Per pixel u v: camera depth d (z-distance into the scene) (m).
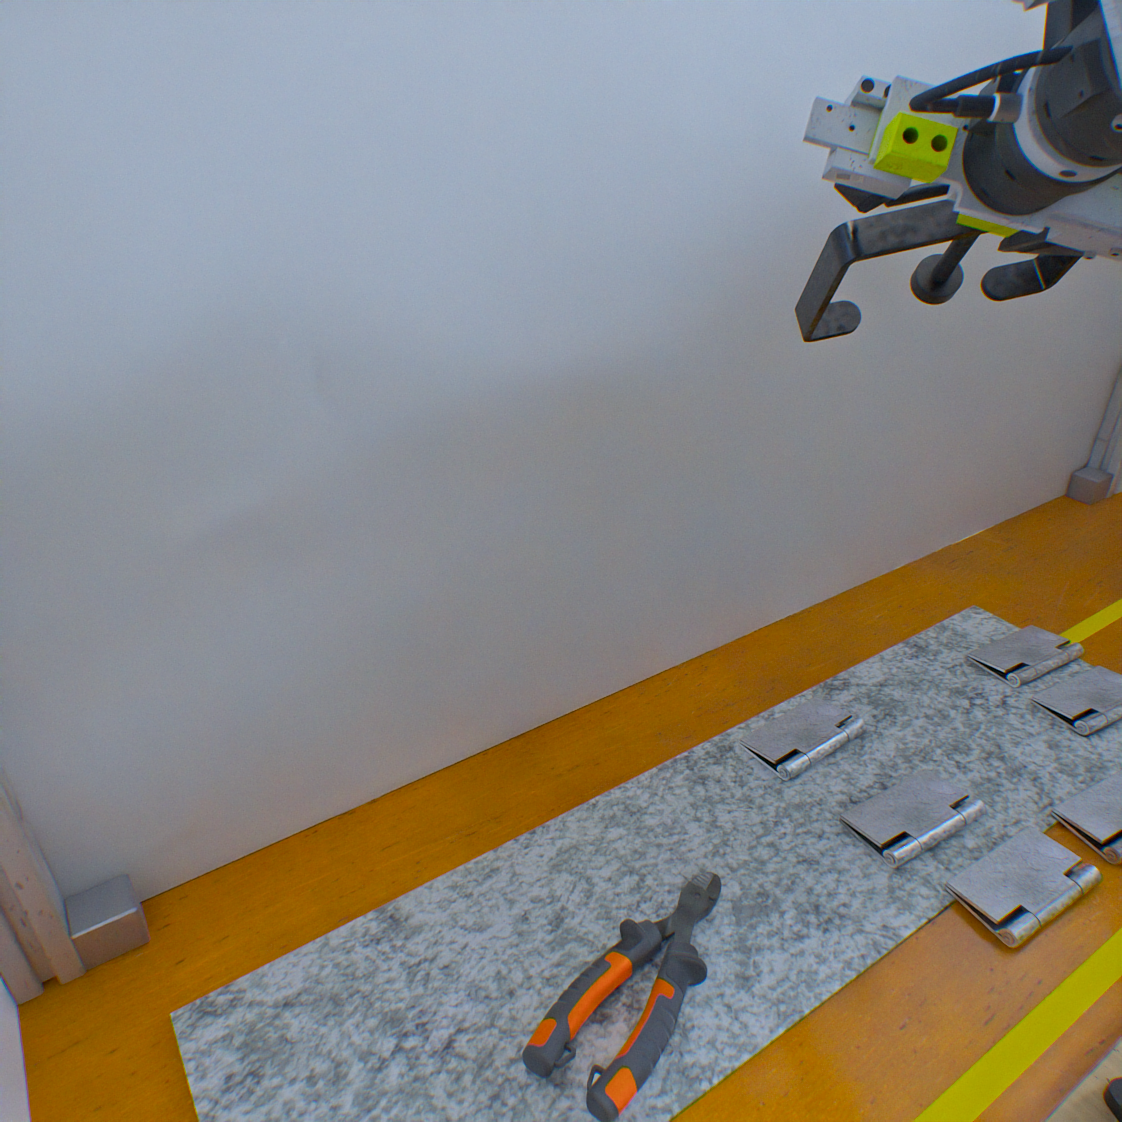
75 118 0.394
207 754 0.581
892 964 0.562
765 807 0.676
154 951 0.570
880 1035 0.521
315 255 0.480
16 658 0.483
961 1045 0.516
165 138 0.417
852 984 0.550
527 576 0.676
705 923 0.585
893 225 0.526
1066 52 0.325
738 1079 0.499
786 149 0.637
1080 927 0.586
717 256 0.644
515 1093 0.489
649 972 0.554
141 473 0.478
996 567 1.003
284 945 0.574
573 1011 0.503
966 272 0.827
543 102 0.516
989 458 1.010
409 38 0.459
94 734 0.529
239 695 0.575
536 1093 0.489
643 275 0.613
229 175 0.439
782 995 0.540
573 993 0.514
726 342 0.688
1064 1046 0.516
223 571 0.531
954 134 0.398
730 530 0.795
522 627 0.697
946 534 1.031
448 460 0.588
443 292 0.533
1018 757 0.725
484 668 0.693
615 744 0.743
